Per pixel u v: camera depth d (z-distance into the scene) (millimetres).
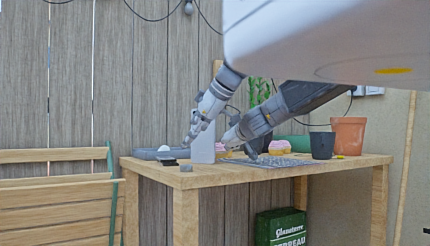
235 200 1379
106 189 816
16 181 859
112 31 1064
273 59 215
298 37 169
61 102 980
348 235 1447
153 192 1163
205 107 718
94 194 802
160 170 784
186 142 769
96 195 806
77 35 1001
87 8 1015
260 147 1181
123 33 1086
